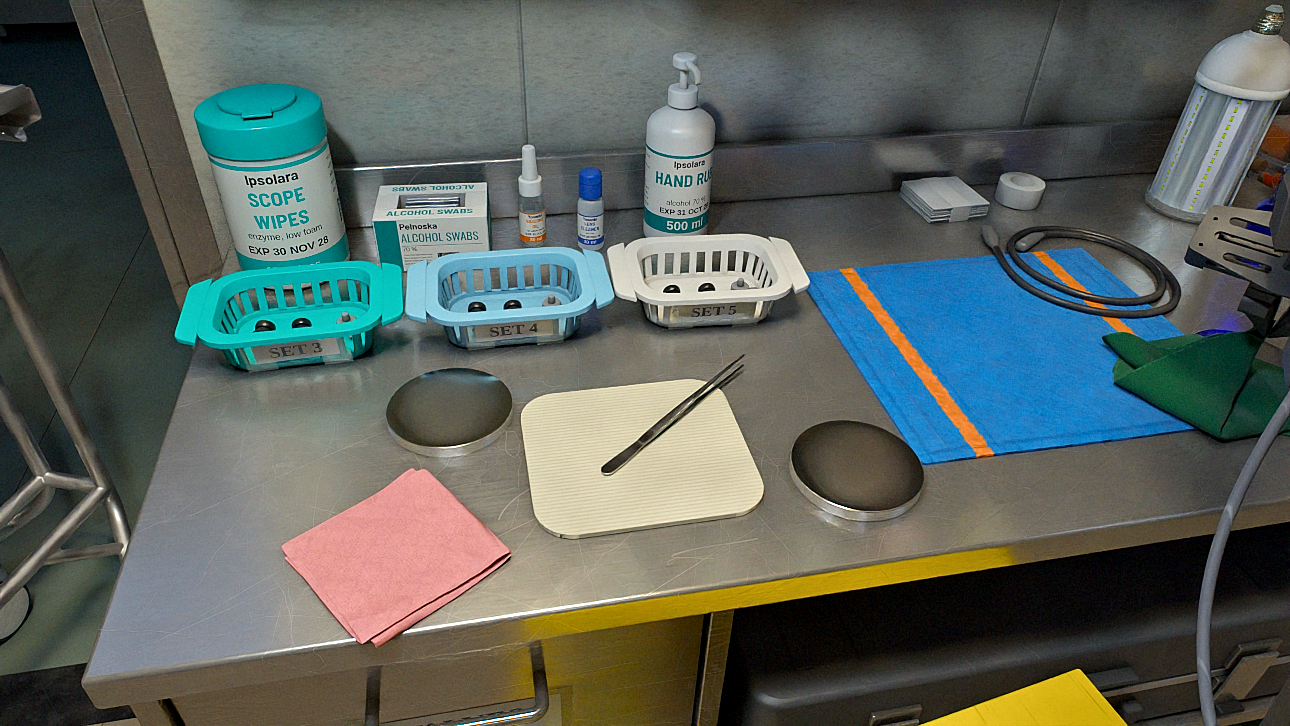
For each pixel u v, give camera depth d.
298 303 0.797
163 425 1.928
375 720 0.608
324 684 0.601
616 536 0.604
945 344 0.796
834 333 0.809
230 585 0.562
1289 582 0.849
